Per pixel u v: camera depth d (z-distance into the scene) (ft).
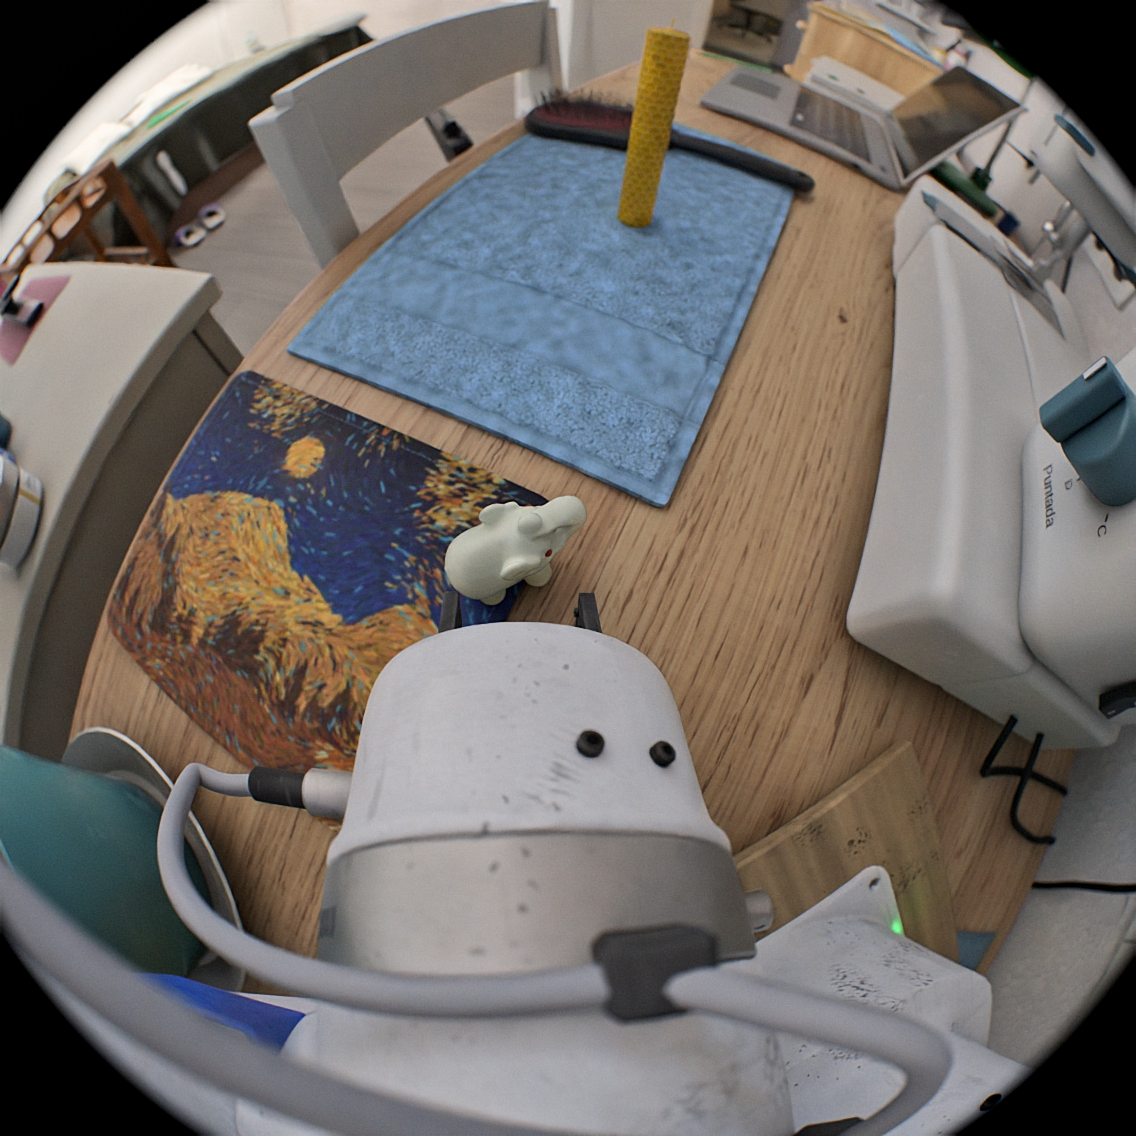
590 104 0.818
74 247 3.966
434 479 0.645
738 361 0.734
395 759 0.265
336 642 0.585
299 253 3.816
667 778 0.275
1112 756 0.498
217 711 0.547
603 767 0.261
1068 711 0.393
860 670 0.620
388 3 4.093
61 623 0.634
